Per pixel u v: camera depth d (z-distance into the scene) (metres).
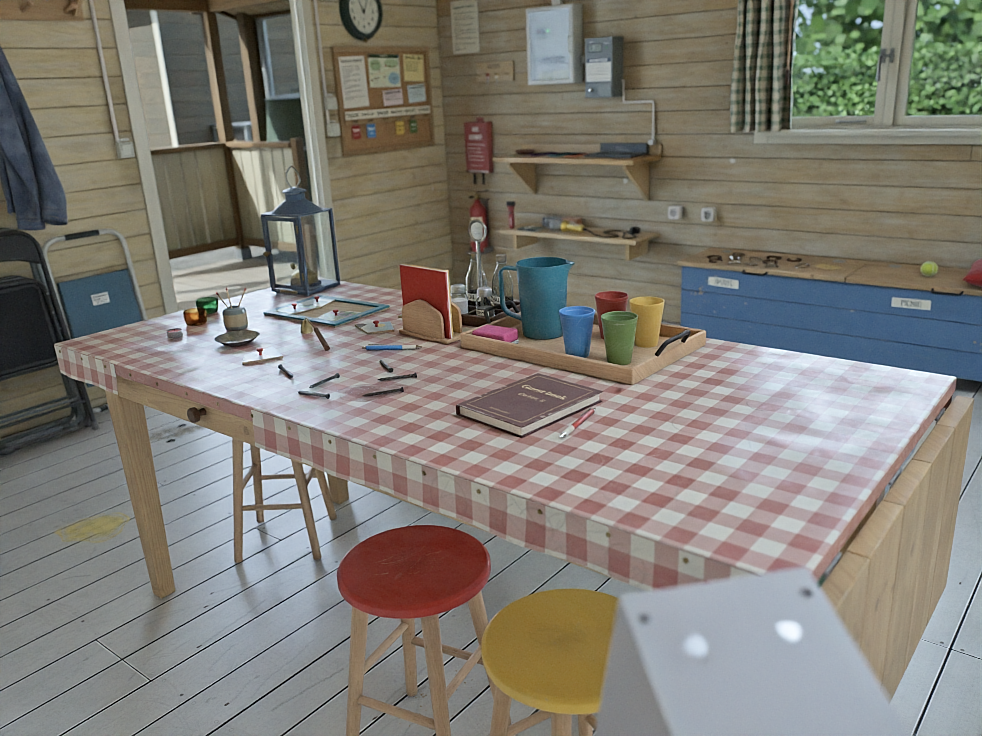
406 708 1.876
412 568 1.598
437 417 1.524
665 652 0.575
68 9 3.398
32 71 3.381
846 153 3.850
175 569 2.477
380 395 1.647
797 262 3.935
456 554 1.638
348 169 4.755
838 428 1.392
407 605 1.486
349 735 1.682
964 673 1.896
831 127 3.855
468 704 1.881
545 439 1.408
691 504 1.172
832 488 1.196
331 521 2.707
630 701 0.612
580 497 1.207
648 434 1.407
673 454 1.328
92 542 2.654
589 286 4.958
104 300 3.703
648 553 1.101
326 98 4.516
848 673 0.564
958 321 3.391
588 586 2.291
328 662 2.041
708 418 1.459
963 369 3.431
